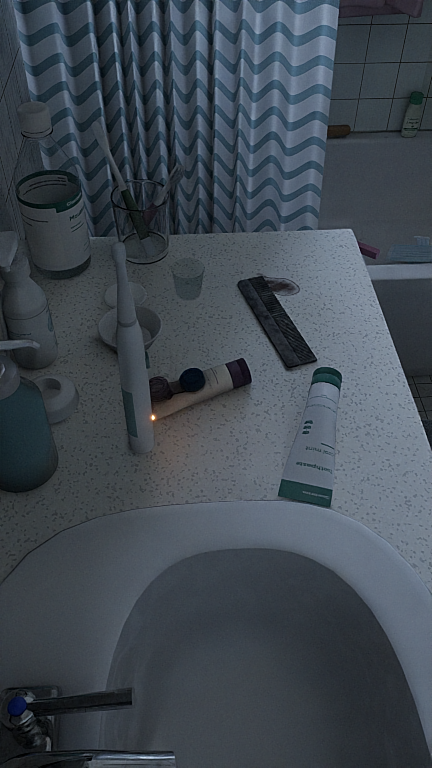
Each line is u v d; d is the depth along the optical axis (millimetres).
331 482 687
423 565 630
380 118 2118
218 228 1460
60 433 735
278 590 669
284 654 697
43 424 643
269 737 653
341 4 1776
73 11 1093
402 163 2164
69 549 623
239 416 754
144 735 638
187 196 1335
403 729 559
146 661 649
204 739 651
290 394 777
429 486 691
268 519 647
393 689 574
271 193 1402
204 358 817
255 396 775
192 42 1162
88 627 572
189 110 1213
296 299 895
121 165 1320
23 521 659
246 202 1366
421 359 1866
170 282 917
